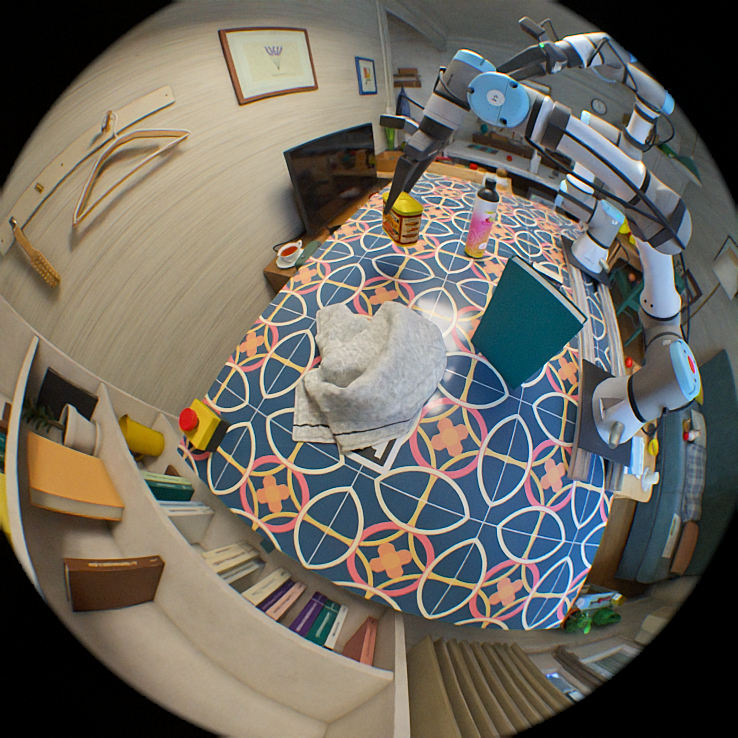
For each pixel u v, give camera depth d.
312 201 0.857
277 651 0.118
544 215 0.637
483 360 0.384
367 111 0.977
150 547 0.184
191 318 0.741
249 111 0.468
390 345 0.325
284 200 0.906
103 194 0.204
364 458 0.331
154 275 0.527
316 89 0.605
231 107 0.399
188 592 0.154
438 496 0.291
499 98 0.092
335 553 0.262
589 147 0.071
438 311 0.444
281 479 0.324
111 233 0.316
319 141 0.687
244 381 0.414
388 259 0.532
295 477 0.324
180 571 0.172
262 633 0.135
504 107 0.097
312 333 0.449
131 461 0.271
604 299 0.395
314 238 1.053
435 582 0.223
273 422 0.371
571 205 0.365
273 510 0.299
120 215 0.317
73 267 0.232
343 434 0.337
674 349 0.106
